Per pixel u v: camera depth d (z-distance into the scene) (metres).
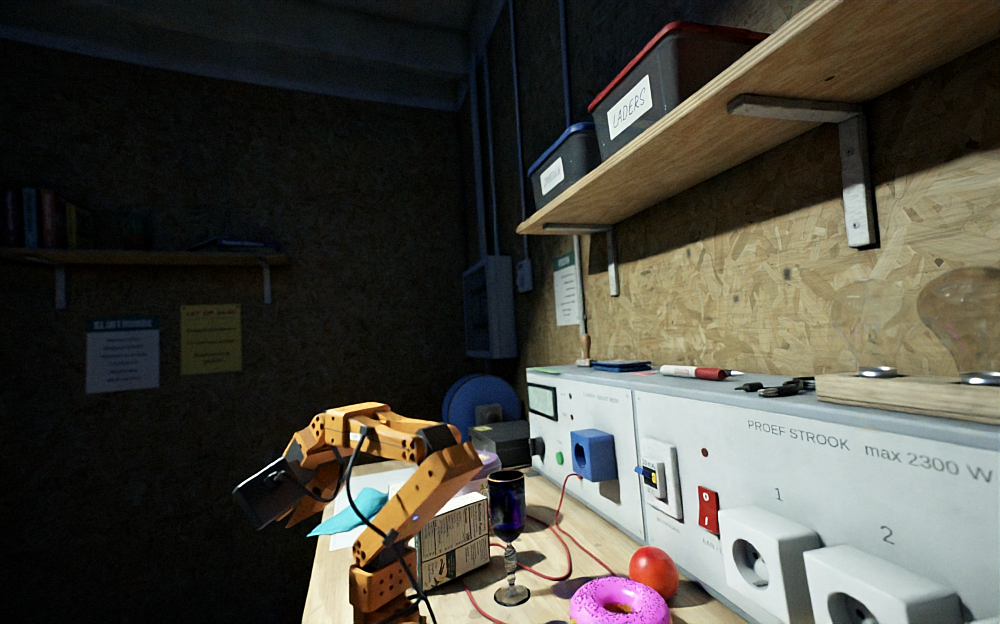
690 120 0.581
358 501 0.900
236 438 2.087
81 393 1.942
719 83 0.516
